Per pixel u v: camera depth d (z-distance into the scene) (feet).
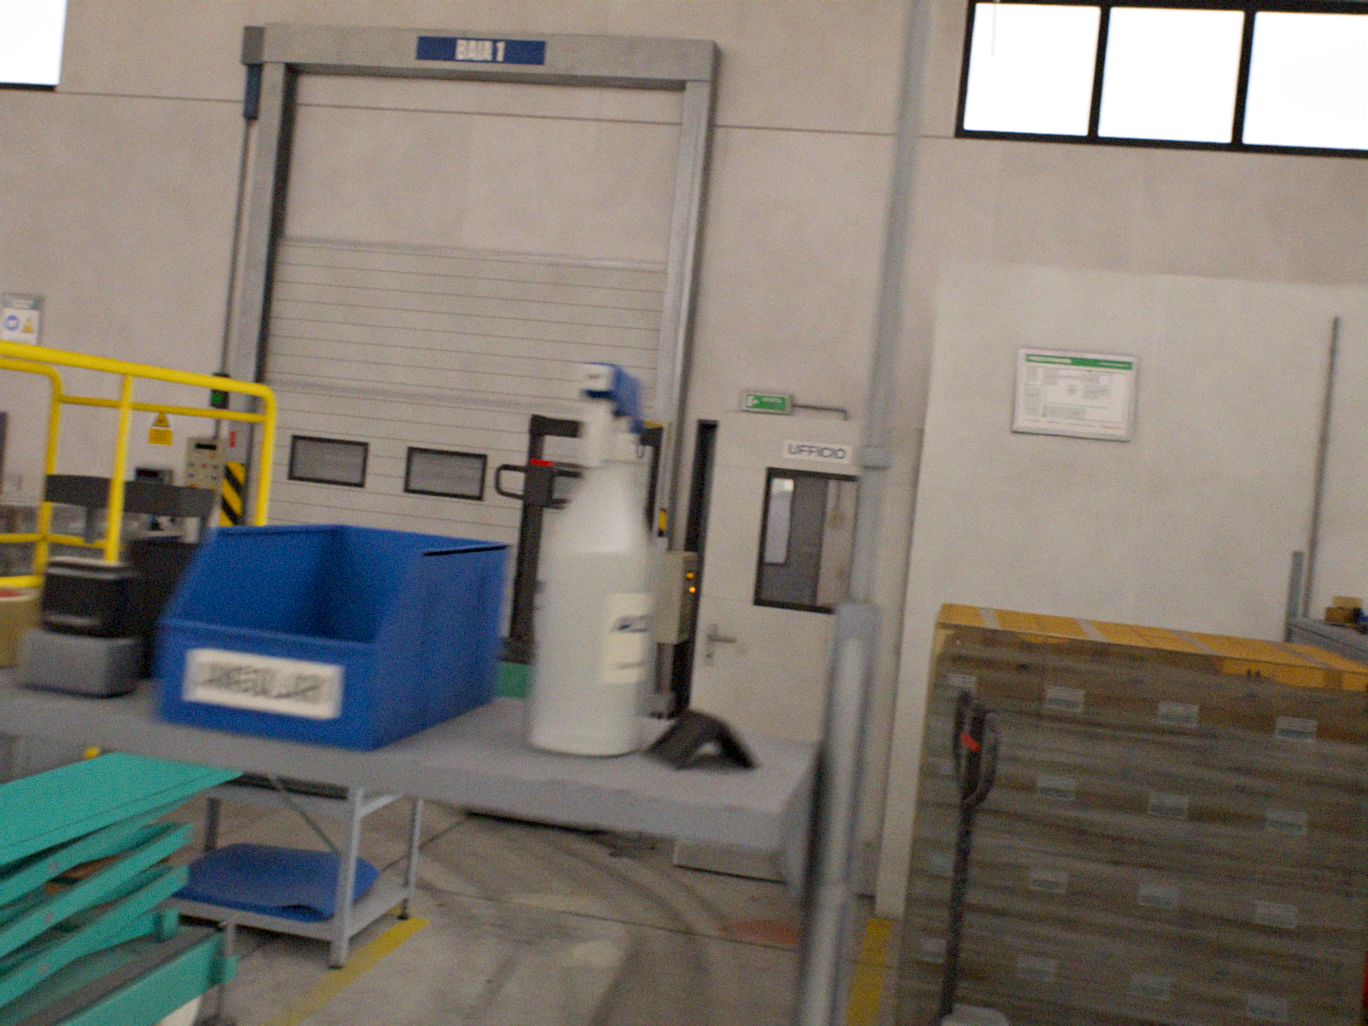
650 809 2.705
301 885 15.801
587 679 2.984
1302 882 12.056
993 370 18.298
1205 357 17.772
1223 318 17.733
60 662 3.084
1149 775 12.320
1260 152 27.784
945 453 18.410
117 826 11.802
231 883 15.749
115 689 3.097
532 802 2.753
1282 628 17.554
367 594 3.632
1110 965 12.367
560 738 2.991
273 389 30.923
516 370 30.010
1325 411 17.480
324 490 30.659
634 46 28.930
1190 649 12.569
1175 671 12.287
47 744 11.697
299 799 14.976
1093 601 18.015
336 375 30.842
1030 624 13.531
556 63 29.263
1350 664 12.701
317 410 30.712
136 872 12.157
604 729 2.999
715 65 28.978
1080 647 12.452
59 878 12.255
